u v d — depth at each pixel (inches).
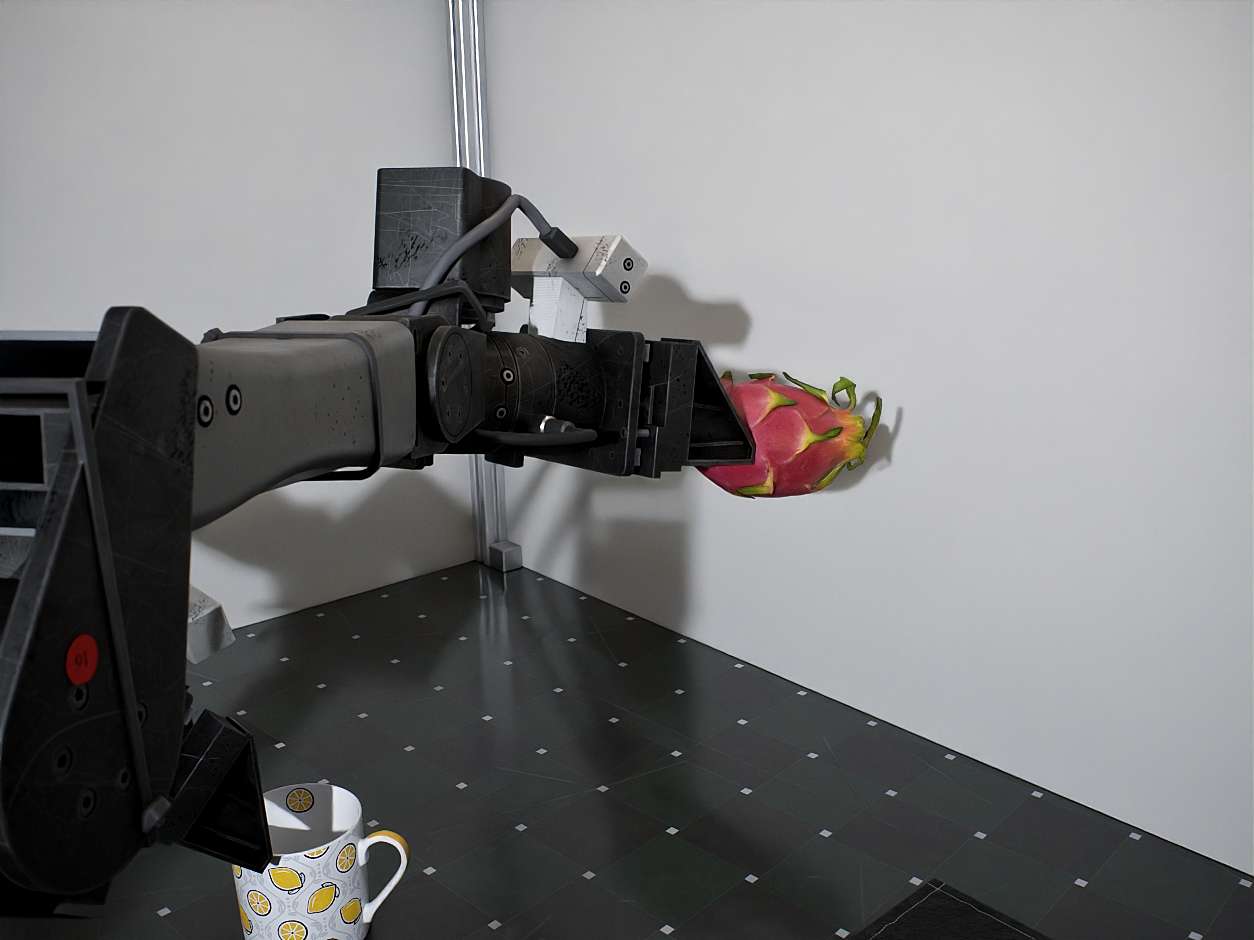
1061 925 28.39
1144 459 30.20
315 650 44.92
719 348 41.27
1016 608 34.04
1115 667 31.96
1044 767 34.32
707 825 33.02
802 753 36.83
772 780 35.30
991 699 35.32
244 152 43.47
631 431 22.80
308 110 44.82
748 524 41.87
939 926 28.25
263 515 46.88
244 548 46.60
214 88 42.24
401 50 46.94
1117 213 29.48
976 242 32.73
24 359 12.05
